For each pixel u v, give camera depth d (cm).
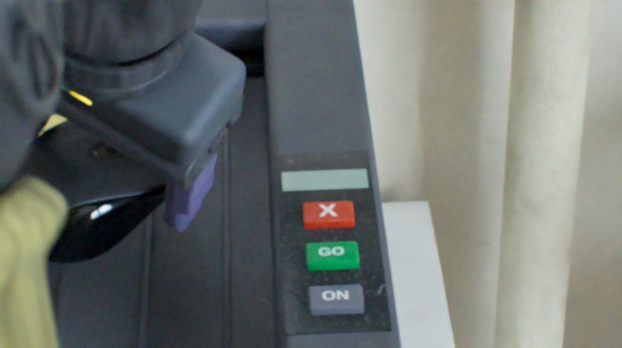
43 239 27.3
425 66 107.0
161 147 67.2
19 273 27.1
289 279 72.9
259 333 76.1
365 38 105.6
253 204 84.6
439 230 114.9
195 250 81.5
